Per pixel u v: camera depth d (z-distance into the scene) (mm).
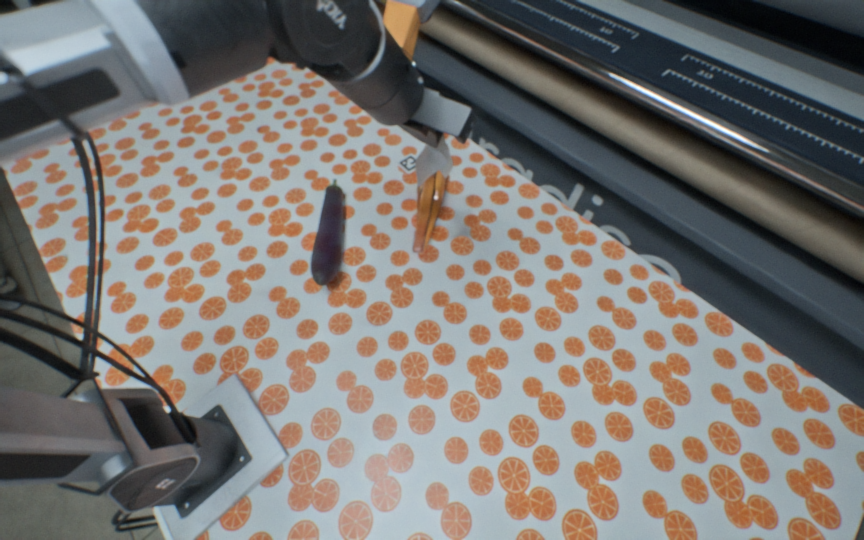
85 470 269
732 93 592
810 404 491
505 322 551
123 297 571
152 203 672
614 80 624
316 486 439
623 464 453
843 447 463
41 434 229
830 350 733
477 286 583
